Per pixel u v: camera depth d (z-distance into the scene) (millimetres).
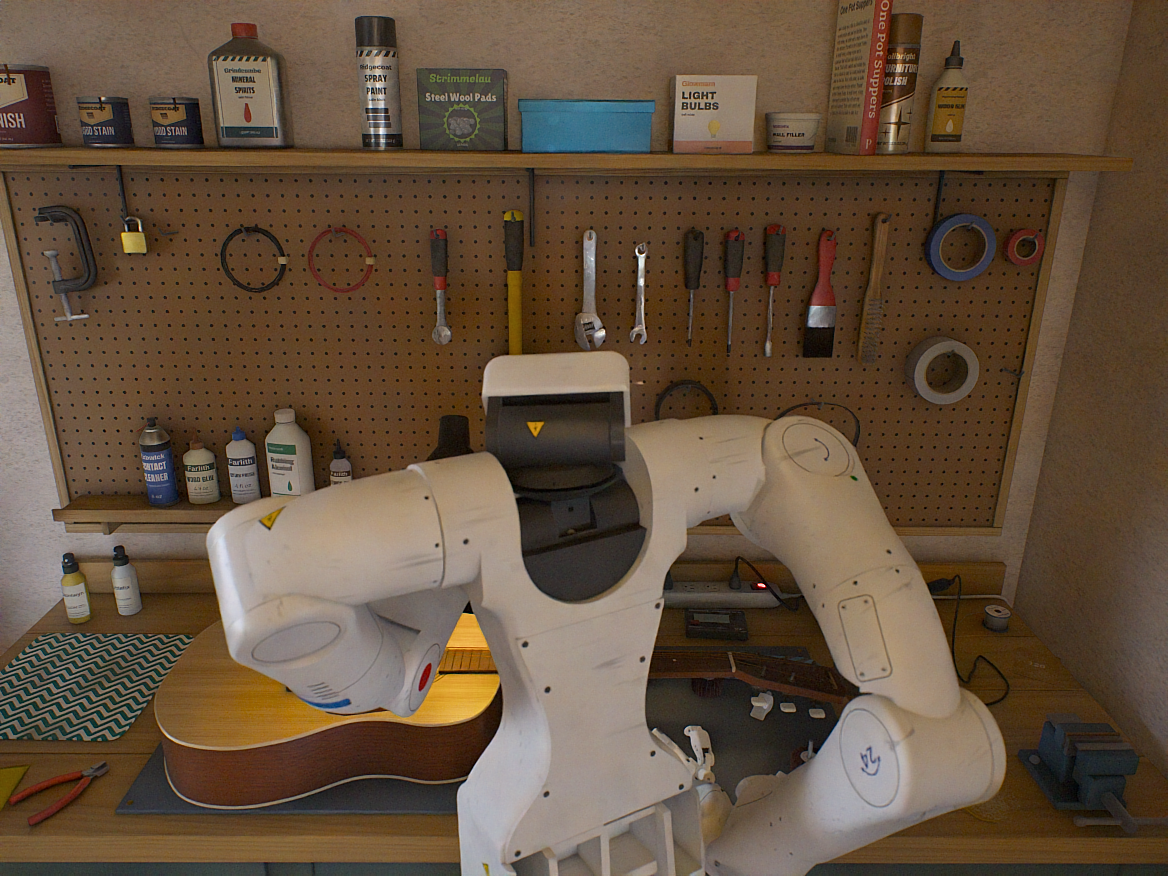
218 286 1564
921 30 1395
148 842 1178
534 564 706
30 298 1570
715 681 1455
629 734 776
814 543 733
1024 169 1332
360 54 1393
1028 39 1474
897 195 1516
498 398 745
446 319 1586
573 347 1604
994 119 1517
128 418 1647
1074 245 1590
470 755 1263
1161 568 1381
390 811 1213
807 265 1556
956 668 1484
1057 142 1530
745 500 804
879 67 1311
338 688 729
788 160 1326
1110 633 1510
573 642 729
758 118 1515
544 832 751
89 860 1188
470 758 1265
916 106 1509
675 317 1586
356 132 1520
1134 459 1448
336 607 644
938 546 1794
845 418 1653
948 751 635
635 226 1532
